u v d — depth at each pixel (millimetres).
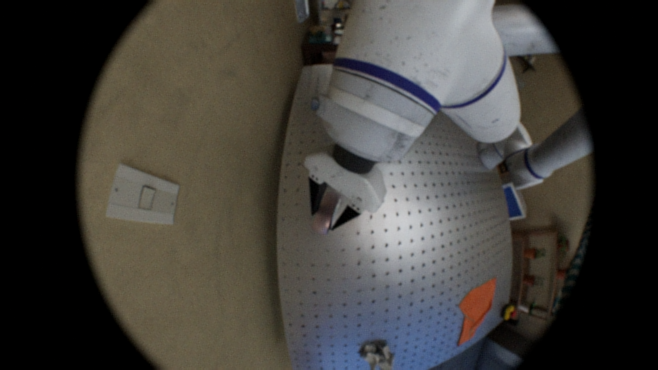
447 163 475
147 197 85
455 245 365
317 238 392
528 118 552
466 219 394
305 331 281
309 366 215
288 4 463
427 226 396
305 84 636
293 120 541
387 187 443
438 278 330
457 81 52
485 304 244
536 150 157
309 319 299
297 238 391
